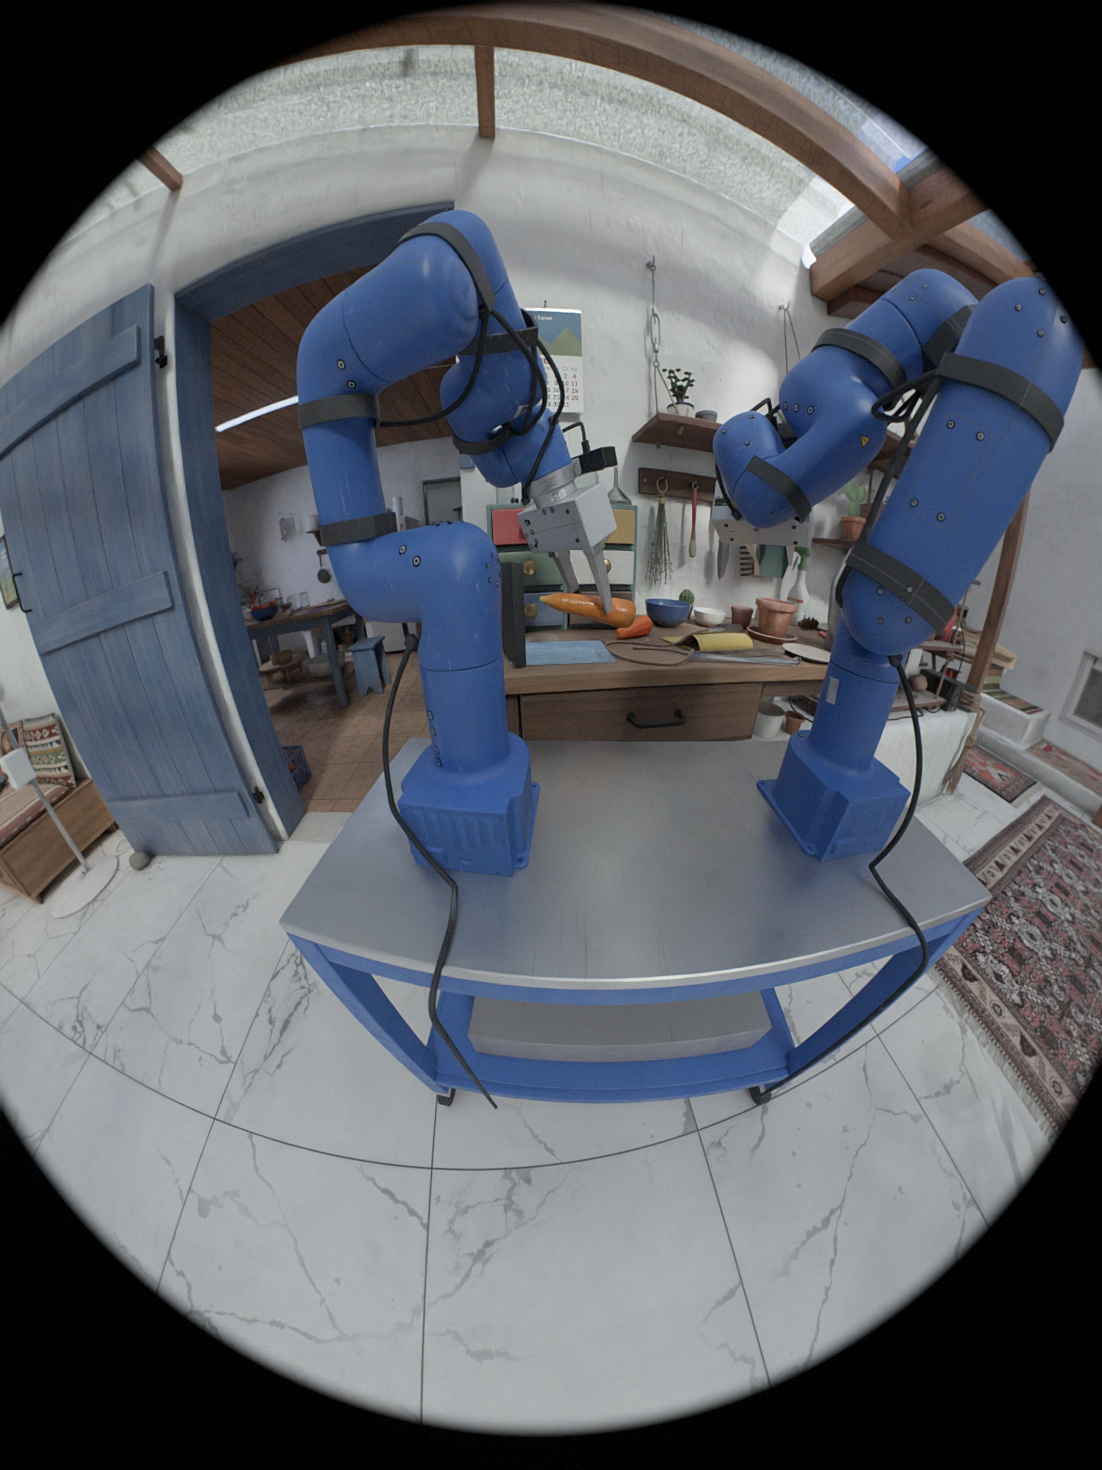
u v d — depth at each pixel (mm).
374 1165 399
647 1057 454
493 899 276
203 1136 332
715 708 581
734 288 580
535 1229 327
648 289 595
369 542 261
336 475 228
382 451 3488
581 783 422
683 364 691
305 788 1579
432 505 6239
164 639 745
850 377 164
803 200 348
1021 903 554
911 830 274
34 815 647
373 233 494
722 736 608
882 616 165
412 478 3682
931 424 103
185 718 858
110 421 435
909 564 139
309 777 1661
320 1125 442
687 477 813
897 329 119
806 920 221
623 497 689
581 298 607
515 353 242
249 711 1062
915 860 238
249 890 984
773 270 539
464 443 326
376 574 251
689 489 827
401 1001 738
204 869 1027
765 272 545
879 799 235
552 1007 494
